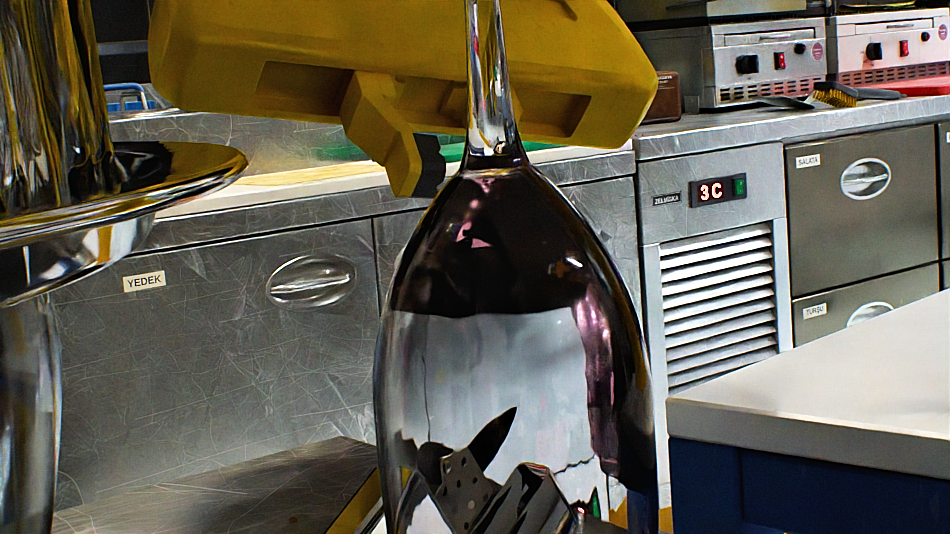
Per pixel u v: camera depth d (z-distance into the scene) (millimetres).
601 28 584
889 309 2936
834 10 3717
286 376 2053
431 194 508
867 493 502
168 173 201
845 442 503
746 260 2665
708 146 2558
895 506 495
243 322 2003
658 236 2505
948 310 677
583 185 2384
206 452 1981
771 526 533
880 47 3262
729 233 2639
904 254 2951
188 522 474
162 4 507
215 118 2249
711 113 3021
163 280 1923
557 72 551
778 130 2673
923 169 2972
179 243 1929
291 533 454
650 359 2514
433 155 503
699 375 2607
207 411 1978
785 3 3142
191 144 274
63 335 1842
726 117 2835
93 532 472
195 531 464
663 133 2512
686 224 2546
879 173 2911
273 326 2034
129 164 273
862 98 2902
